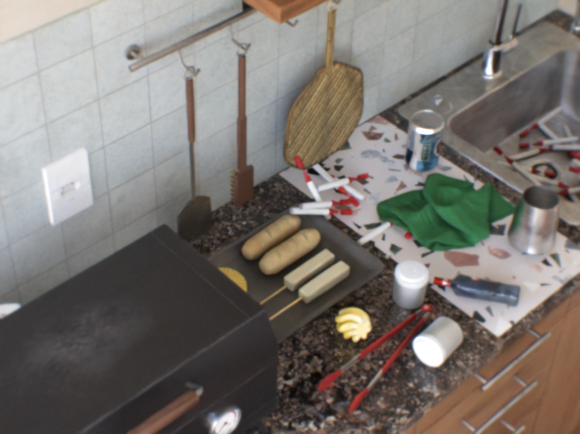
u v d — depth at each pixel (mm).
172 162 2021
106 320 1609
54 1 1647
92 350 1568
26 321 1604
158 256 1706
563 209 2216
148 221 2062
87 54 1736
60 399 1505
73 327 1598
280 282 2048
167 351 1570
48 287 1963
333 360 1922
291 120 2098
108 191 1940
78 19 1686
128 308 1627
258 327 1630
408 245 2132
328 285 2027
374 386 1883
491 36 2485
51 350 1566
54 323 1603
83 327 1598
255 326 1627
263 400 1713
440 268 2090
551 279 2076
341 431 1814
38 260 1907
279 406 1848
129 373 1540
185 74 1920
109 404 1501
